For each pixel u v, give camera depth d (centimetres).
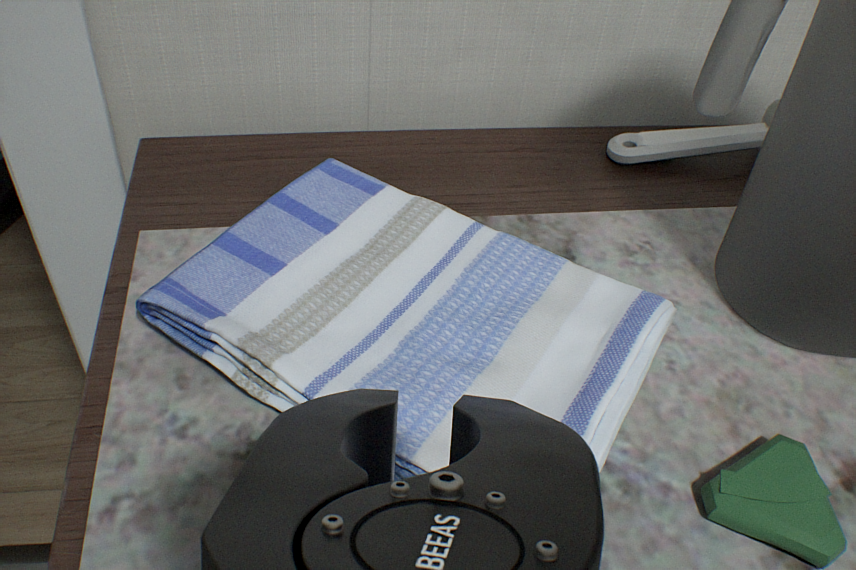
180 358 35.7
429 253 40.7
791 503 30.4
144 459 31.5
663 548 30.1
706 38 52.3
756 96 56.5
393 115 53.2
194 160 47.6
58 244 55.3
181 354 35.9
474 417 17.1
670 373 37.1
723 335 39.3
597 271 42.3
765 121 51.8
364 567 10.5
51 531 115.2
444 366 34.1
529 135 52.4
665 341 38.7
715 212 47.2
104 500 30.0
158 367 35.2
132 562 28.2
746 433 34.6
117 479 30.7
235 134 52.3
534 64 51.9
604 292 38.8
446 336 36.2
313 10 46.9
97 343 36.1
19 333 144.3
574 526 12.0
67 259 56.5
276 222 40.6
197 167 47.1
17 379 136.2
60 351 141.9
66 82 46.5
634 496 31.8
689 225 46.0
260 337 34.4
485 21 49.1
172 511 29.9
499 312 37.5
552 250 43.3
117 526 29.2
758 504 30.3
